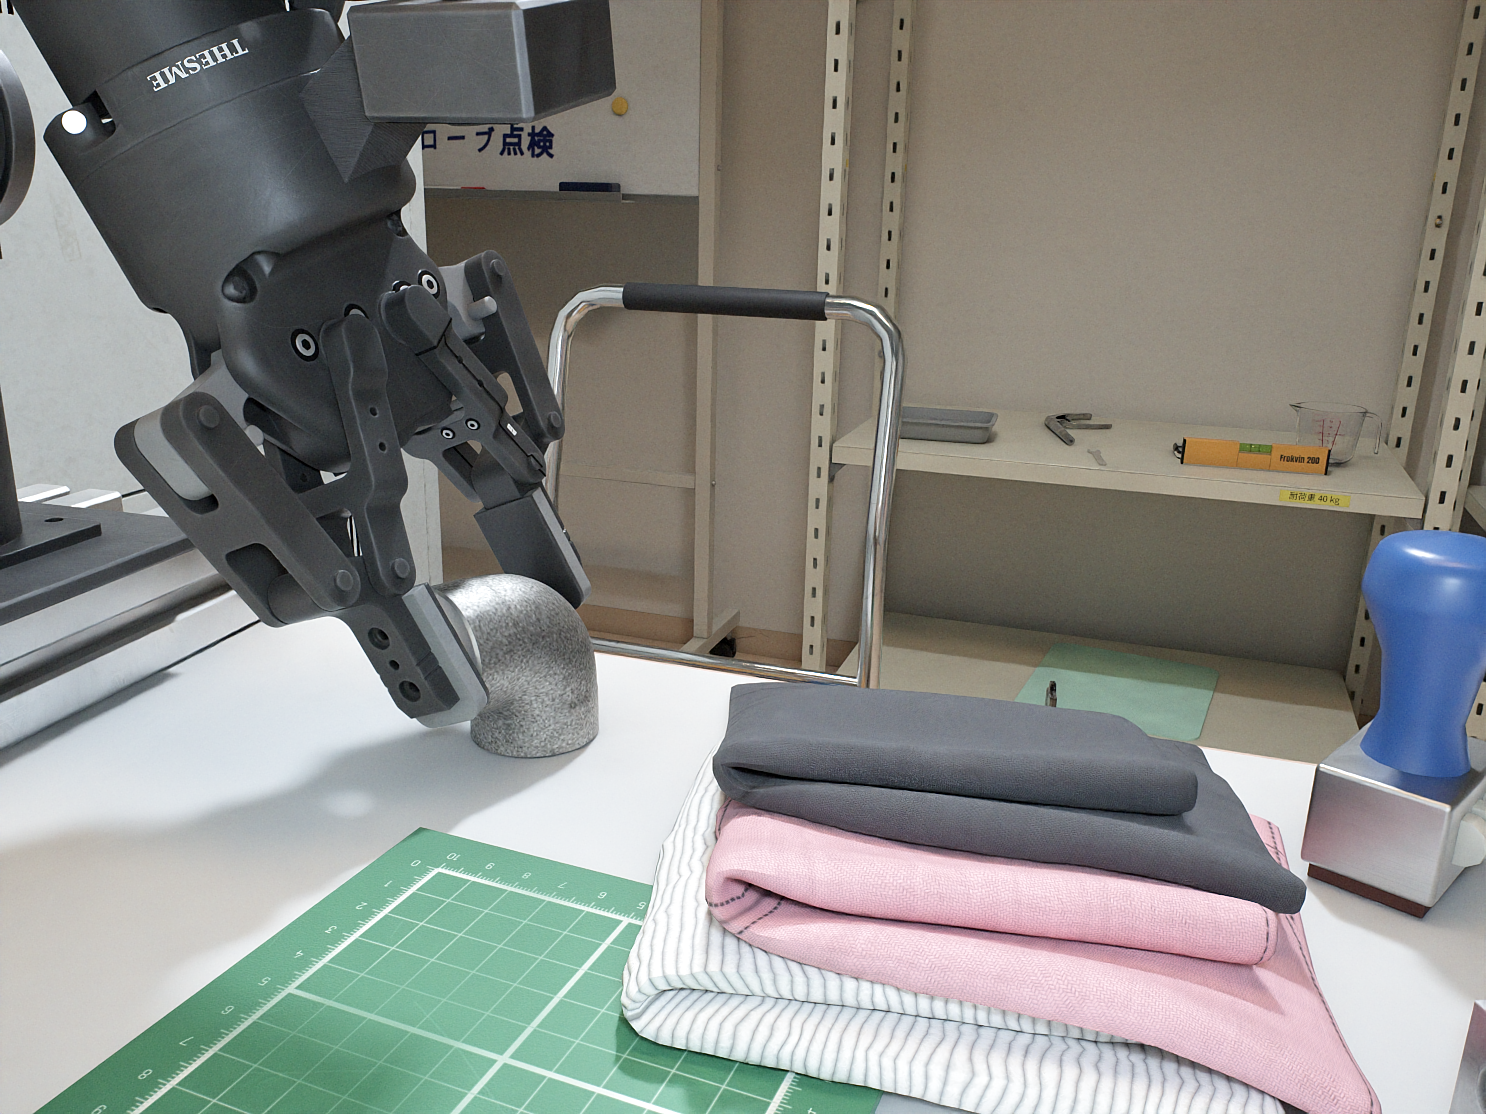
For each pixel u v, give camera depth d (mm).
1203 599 2296
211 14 281
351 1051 231
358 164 287
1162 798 267
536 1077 226
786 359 2443
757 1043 226
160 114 272
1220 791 299
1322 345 2115
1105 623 2370
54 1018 243
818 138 2307
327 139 286
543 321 2601
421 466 1423
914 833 260
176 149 275
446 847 302
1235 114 2066
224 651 430
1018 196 2216
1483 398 2005
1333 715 2022
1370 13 1964
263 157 279
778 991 230
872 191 2300
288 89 282
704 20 2083
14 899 282
